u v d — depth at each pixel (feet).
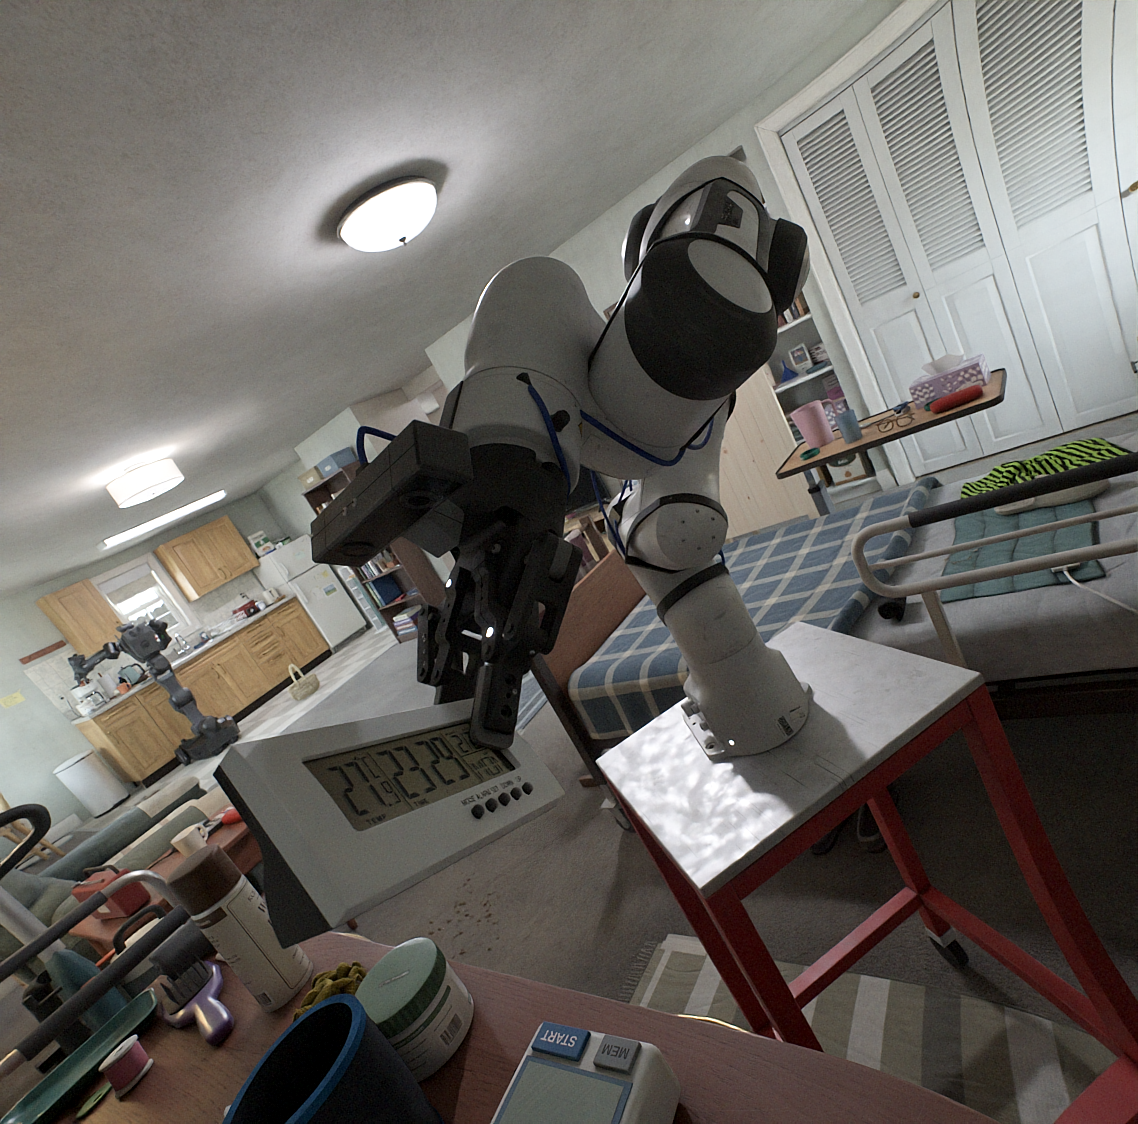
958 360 7.542
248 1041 2.721
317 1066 1.910
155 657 21.036
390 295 11.250
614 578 8.152
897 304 11.762
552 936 6.577
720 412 2.775
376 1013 2.073
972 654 4.583
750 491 12.026
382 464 1.065
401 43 5.150
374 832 0.751
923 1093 1.454
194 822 8.753
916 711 2.724
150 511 19.367
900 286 11.642
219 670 24.113
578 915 6.664
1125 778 5.144
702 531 2.527
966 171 10.479
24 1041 3.895
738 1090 1.613
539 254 13.999
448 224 9.414
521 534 1.177
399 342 15.087
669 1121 1.590
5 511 12.106
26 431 8.882
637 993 5.472
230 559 26.177
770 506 11.983
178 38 4.298
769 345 1.378
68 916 5.330
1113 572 4.264
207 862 2.691
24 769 21.364
